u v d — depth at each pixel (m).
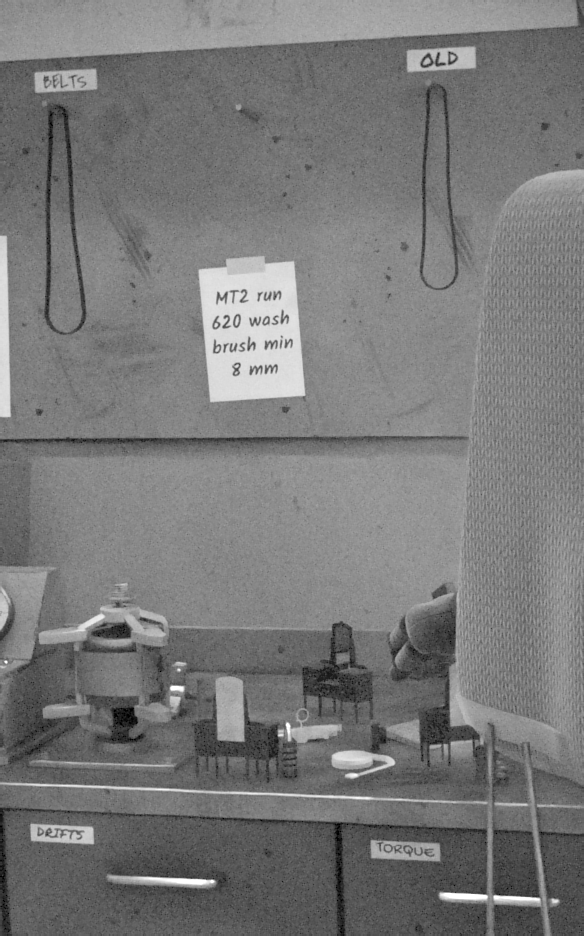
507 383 1.737
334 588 3.385
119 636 2.879
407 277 3.260
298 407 3.340
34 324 3.442
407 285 3.262
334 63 3.241
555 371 1.683
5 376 3.470
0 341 3.463
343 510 3.362
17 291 3.442
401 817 2.651
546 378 1.694
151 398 3.406
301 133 3.272
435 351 3.265
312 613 3.402
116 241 3.382
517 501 1.742
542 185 1.722
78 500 3.485
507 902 2.613
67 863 2.814
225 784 2.746
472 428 1.786
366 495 3.347
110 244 3.386
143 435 3.419
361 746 2.916
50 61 3.367
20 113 3.394
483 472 1.778
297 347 3.325
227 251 3.334
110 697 2.863
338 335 3.304
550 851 2.627
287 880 2.730
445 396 3.272
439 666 2.791
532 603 1.740
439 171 3.222
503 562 1.768
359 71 3.232
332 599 3.389
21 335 3.452
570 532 1.674
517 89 3.171
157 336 3.387
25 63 3.379
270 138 3.287
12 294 3.445
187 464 3.423
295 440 3.366
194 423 3.392
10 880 2.841
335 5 3.243
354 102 3.242
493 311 1.744
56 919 2.831
